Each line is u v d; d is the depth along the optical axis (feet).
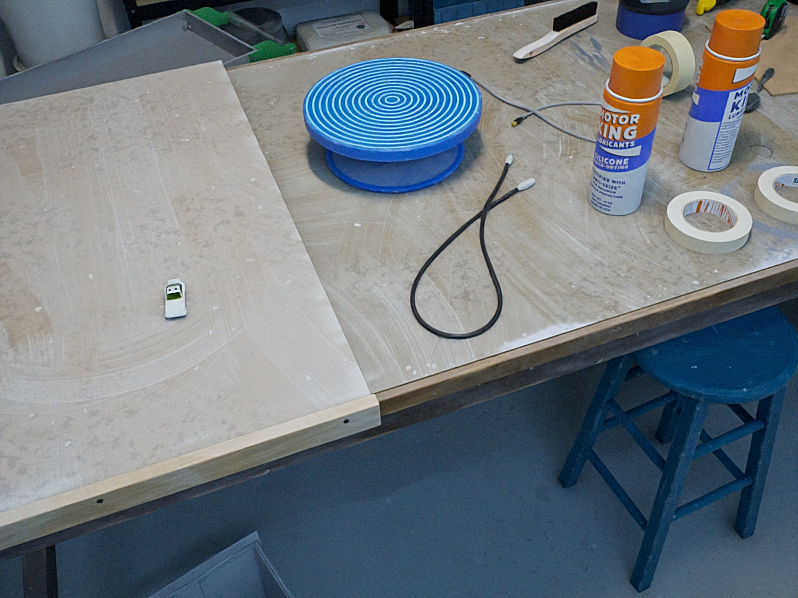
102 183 4.364
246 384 3.288
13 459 3.058
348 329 3.577
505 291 3.720
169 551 6.083
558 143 4.595
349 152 4.070
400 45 5.543
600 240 3.960
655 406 6.025
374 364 3.421
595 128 4.695
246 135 4.665
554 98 4.958
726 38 3.858
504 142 4.622
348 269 3.870
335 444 3.481
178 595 4.980
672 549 5.950
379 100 4.363
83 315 3.618
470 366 3.396
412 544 6.054
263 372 3.332
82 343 3.491
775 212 4.019
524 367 3.498
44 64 6.454
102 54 6.759
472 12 10.526
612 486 5.717
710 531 6.045
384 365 3.415
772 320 4.872
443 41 5.564
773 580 5.749
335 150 4.116
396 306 3.673
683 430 4.772
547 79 5.131
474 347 3.472
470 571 5.881
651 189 4.248
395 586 5.817
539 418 6.867
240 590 5.347
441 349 3.470
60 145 4.658
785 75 5.035
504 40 5.542
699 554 5.914
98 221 4.119
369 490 6.409
